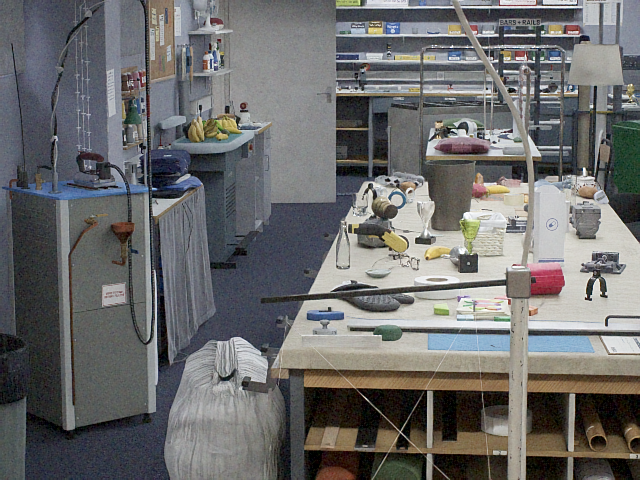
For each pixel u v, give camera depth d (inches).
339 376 167.28
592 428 168.71
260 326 327.75
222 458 189.40
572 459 166.41
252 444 190.02
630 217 379.76
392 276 211.02
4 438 207.15
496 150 412.55
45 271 241.80
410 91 608.11
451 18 623.80
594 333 172.95
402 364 165.17
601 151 426.45
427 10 624.19
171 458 190.33
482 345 167.79
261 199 461.77
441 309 184.75
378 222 235.49
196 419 190.00
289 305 350.60
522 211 275.83
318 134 526.46
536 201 218.28
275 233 461.10
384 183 311.68
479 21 622.93
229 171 405.98
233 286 374.38
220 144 381.80
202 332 321.84
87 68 259.55
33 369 248.18
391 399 188.44
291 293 365.18
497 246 228.01
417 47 627.06
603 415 180.94
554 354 163.88
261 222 461.20
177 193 308.30
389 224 238.86
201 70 459.69
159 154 318.51
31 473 225.10
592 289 193.01
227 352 192.38
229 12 516.91
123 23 343.03
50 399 245.03
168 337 287.11
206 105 461.51
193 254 320.23
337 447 168.72
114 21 272.19
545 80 622.42
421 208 238.02
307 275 246.89
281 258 415.61
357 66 630.69
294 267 401.33
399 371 166.54
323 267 218.36
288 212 507.70
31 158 270.39
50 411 245.47
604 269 216.18
